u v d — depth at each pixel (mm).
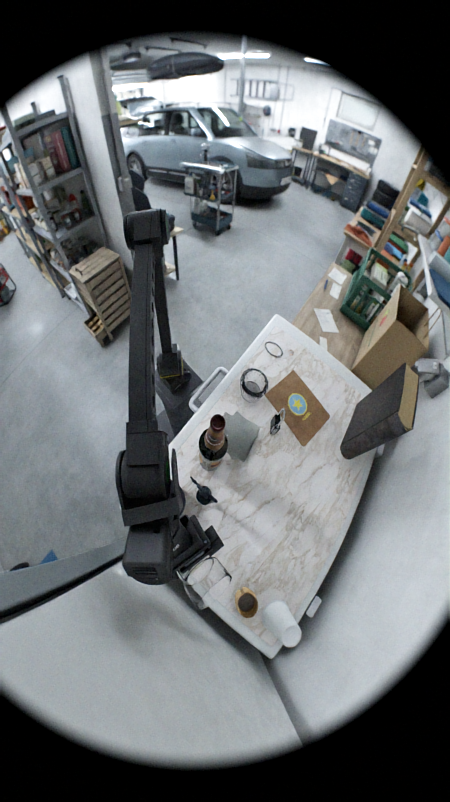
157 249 338
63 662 117
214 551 322
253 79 2796
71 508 1307
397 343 574
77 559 275
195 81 3506
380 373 696
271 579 452
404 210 714
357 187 3077
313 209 3341
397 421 357
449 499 267
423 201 1007
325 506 517
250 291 2127
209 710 168
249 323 1933
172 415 971
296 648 409
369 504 565
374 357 684
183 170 3127
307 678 299
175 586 508
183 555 300
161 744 94
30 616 130
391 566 332
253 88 3019
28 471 1407
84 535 1235
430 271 412
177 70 1901
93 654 151
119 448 1486
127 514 237
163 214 316
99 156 917
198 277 2238
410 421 348
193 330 1908
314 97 2446
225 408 650
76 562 267
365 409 542
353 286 950
